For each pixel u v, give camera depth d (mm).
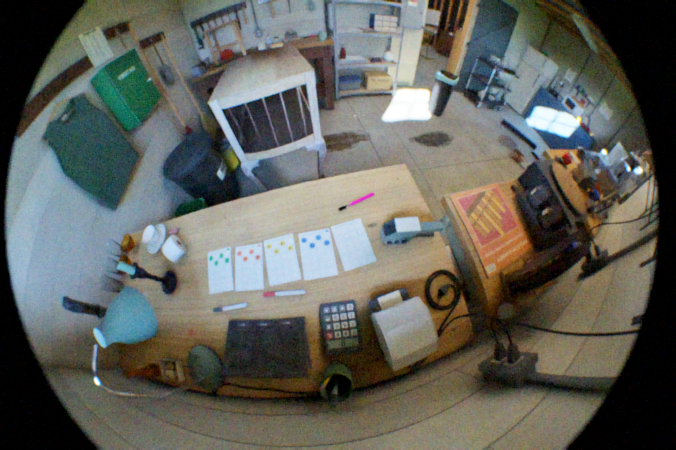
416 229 472
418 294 491
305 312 488
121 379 238
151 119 881
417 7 1267
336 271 539
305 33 1622
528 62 1534
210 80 1414
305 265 552
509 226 516
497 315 391
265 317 483
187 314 477
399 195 649
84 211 377
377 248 565
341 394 329
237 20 1155
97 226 457
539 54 1186
